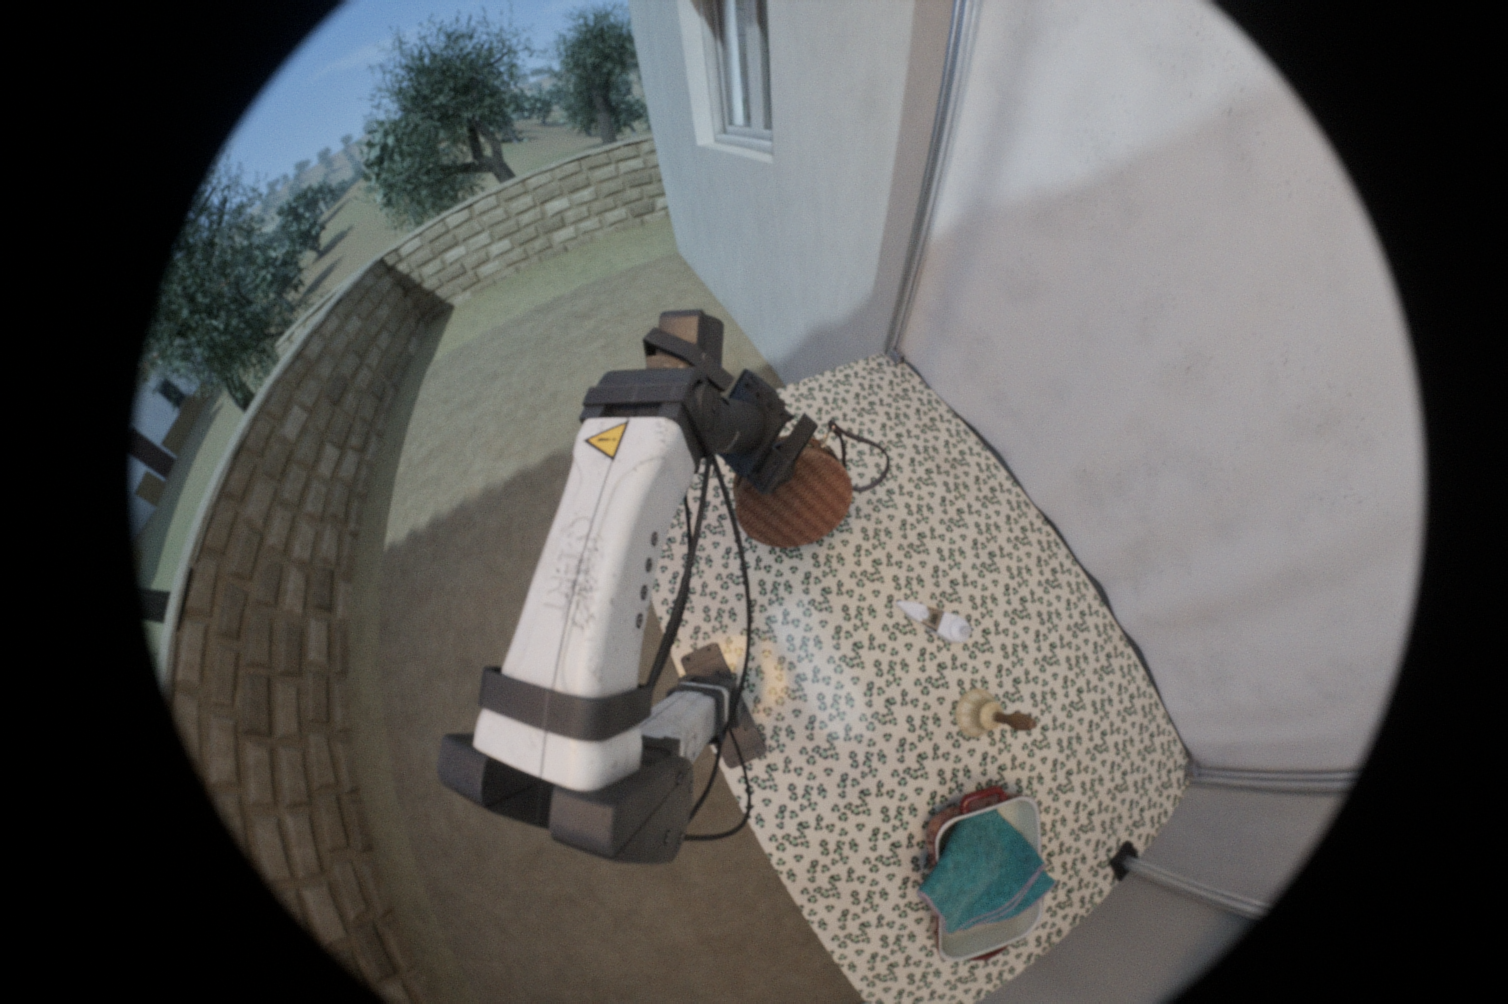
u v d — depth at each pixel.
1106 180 0.252
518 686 0.102
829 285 1.075
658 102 1.544
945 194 0.491
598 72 5.948
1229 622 0.272
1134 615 0.451
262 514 0.772
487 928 0.522
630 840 0.086
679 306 2.443
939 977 0.209
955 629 0.494
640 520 0.161
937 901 0.241
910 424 0.745
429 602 1.306
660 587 0.578
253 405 0.799
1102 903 0.415
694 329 0.250
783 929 0.683
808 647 0.523
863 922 0.287
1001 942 0.197
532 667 0.110
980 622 0.524
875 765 0.423
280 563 0.842
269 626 0.654
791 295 1.361
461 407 2.038
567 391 2.018
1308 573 0.147
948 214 0.516
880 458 0.700
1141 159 0.195
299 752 0.518
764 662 0.512
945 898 0.245
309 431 1.224
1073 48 0.157
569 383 2.057
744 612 0.554
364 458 1.764
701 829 0.899
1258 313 0.157
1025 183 0.350
